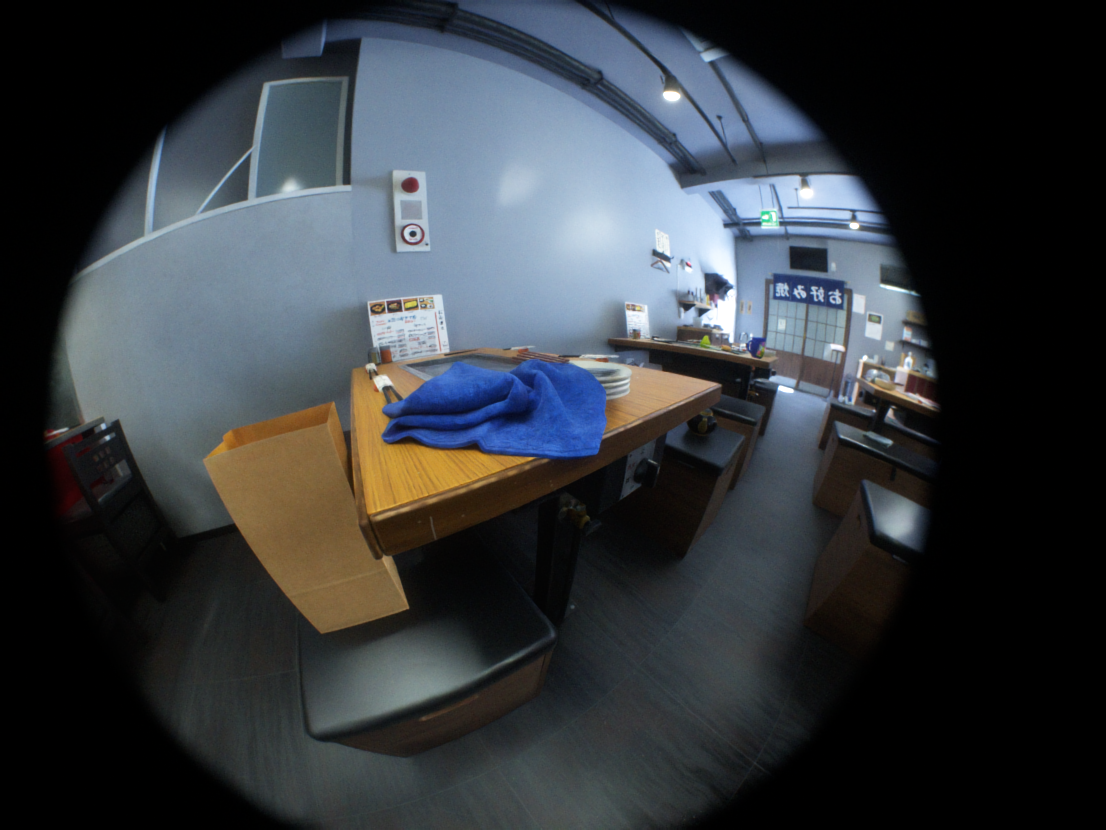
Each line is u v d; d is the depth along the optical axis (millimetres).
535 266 1431
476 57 661
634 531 990
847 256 1342
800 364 2793
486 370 360
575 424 279
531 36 461
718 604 587
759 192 1490
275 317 890
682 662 463
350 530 273
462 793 245
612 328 1917
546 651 302
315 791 180
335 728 170
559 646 602
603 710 406
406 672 258
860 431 631
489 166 1068
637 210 1675
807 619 364
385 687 234
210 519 924
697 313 2665
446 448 269
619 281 1807
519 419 320
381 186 889
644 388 444
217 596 640
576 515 503
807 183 650
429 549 479
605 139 1286
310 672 233
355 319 1081
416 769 293
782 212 1572
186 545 848
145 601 450
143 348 548
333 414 285
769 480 1089
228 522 987
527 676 343
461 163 1000
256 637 541
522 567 900
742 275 3250
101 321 347
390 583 322
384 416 388
